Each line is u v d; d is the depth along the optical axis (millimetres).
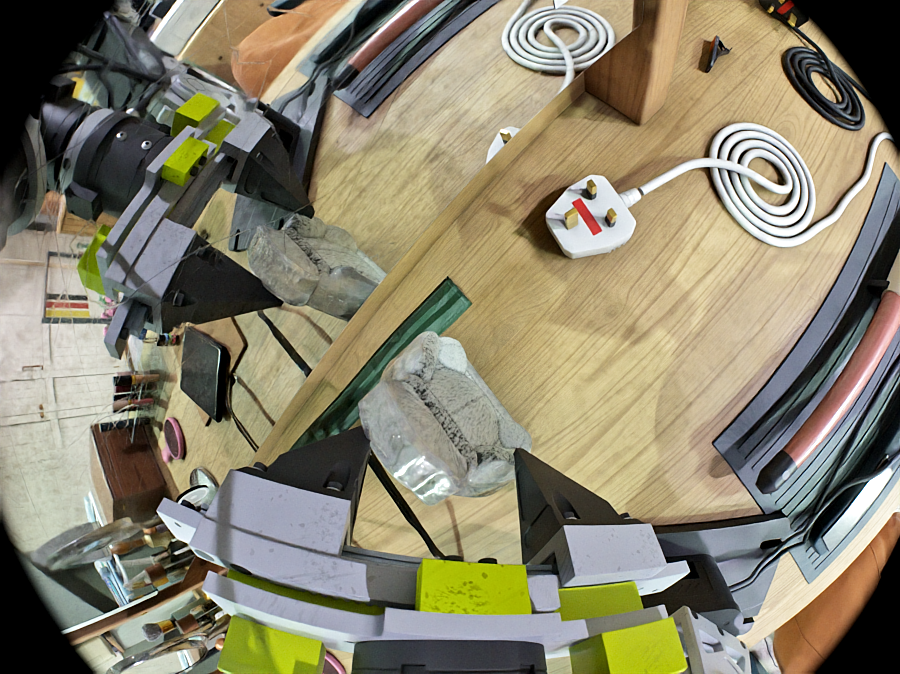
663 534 187
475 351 247
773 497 162
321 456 117
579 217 195
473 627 60
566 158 218
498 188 237
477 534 250
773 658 570
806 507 148
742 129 161
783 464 136
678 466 195
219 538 69
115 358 69
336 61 58
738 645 99
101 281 52
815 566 135
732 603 117
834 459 140
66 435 62
